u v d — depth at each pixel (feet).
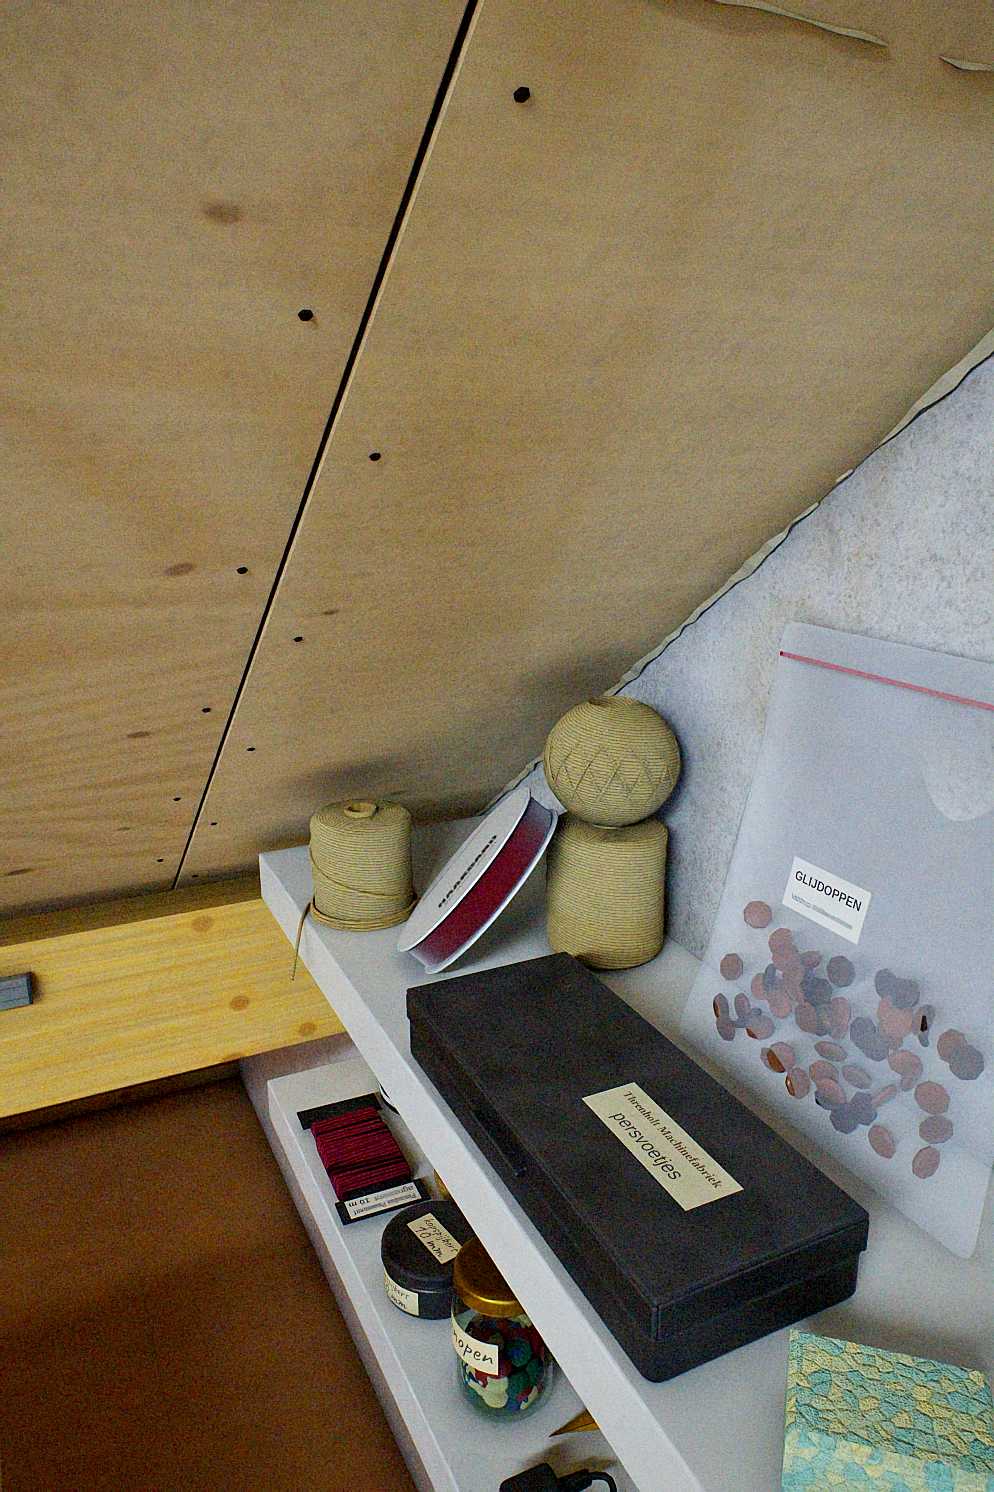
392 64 1.022
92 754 2.458
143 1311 7.378
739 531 2.248
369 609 2.127
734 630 2.526
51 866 3.205
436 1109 2.205
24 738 2.272
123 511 1.592
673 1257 1.586
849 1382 1.433
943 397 1.906
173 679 2.193
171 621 1.956
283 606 2.016
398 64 1.024
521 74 1.069
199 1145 9.092
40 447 1.407
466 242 1.264
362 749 2.944
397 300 1.325
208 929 3.744
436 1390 2.650
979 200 1.443
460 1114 2.134
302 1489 6.134
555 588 2.272
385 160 1.124
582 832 2.728
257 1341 7.132
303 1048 7.407
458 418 1.595
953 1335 1.648
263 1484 6.163
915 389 1.880
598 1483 2.415
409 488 1.743
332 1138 3.493
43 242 1.107
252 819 3.301
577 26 1.036
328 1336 7.170
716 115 1.185
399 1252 2.904
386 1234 2.965
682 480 1.968
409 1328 2.834
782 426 1.878
